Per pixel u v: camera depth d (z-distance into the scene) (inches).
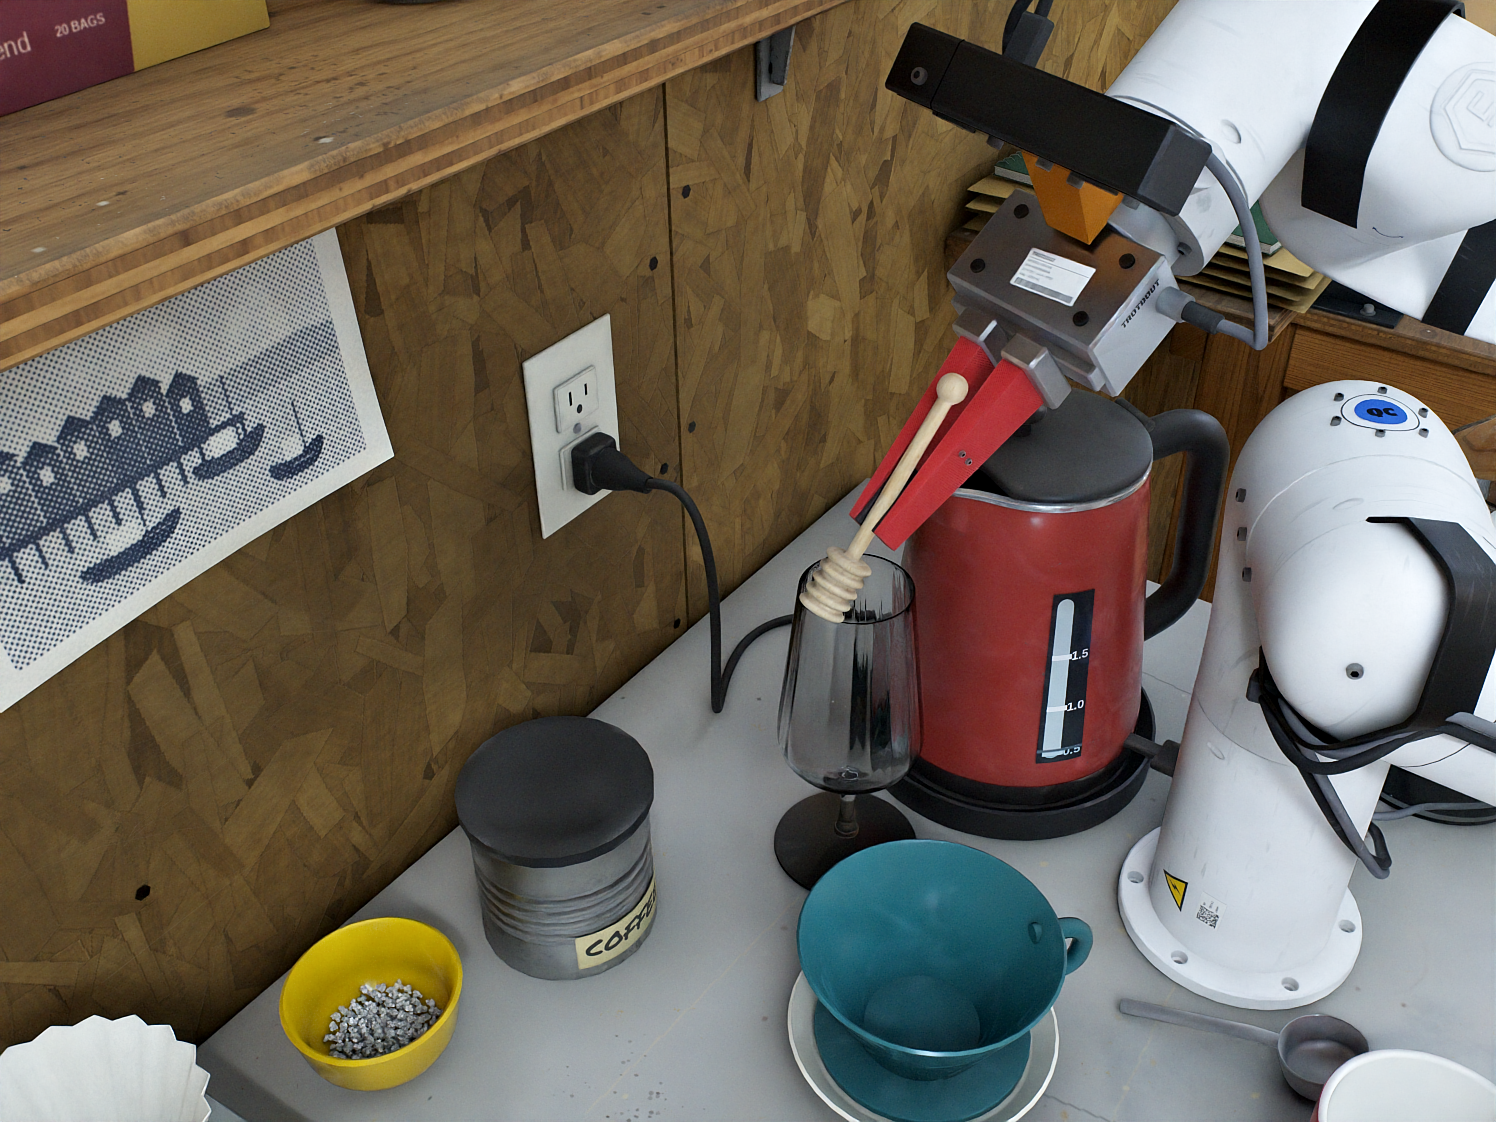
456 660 31.46
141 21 16.21
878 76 37.59
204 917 27.78
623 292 31.84
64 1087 23.03
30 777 23.38
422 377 27.60
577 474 31.94
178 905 27.10
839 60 35.79
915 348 45.04
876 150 38.82
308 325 24.78
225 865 27.77
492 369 29.17
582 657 35.53
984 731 31.50
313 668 27.89
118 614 23.49
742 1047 28.28
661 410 34.66
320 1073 26.54
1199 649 37.85
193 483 23.94
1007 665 30.51
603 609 35.57
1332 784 25.89
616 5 18.35
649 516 35.83
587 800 28.44
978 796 32.50
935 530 30.07
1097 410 30.71
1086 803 32.23
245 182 13.71
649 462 35.00
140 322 22.11
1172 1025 28.60
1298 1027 27.77
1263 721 25.62
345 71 16.34
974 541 29.48
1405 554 20.52
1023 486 28.61
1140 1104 27.20
